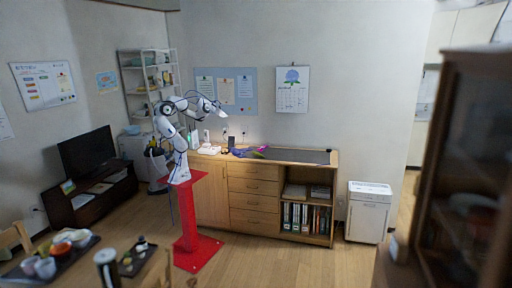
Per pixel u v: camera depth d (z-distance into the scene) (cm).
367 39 250.9
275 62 279.2
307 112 287.4
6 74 281.3
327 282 247.4
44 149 318.9
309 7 254.8
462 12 378.2
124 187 387.0
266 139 310.0
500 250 77.8
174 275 261.0
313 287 242.9
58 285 158.8
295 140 301.2
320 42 262.1
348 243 293.5
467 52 95.3
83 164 342.2
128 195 404.0
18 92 290.7
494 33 378.4
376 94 264.3
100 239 193.0
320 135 291.9
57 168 335.6
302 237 290.9
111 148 384.5
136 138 415.0
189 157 292.8
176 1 417.4
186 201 264.4
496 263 79.4
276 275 256.6
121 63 420.4
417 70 248.6
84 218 325.8
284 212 293.8
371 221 280.4
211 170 291.7
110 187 369.3
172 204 376.7
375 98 265.7
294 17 260.9
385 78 257.6
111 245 188.5
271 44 274.5
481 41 383.4
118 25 414.8
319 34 260.0
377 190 274.0
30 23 299.8
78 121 359.5
